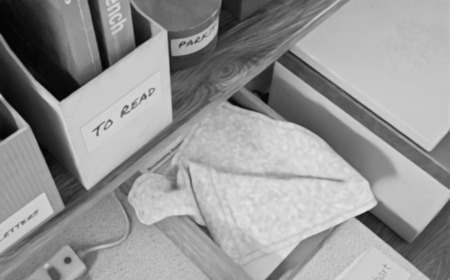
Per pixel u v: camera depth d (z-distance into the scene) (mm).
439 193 953
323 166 907
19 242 449
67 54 382
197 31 514
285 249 869
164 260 936
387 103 940
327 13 619
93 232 959
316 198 902
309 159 921
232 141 972
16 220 425
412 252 1112
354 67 982
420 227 1053
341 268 942
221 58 566
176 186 897
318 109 1065
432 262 1102
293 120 1154
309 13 608
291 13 607
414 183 987
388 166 1012
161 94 472
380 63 989
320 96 1036
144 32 443
